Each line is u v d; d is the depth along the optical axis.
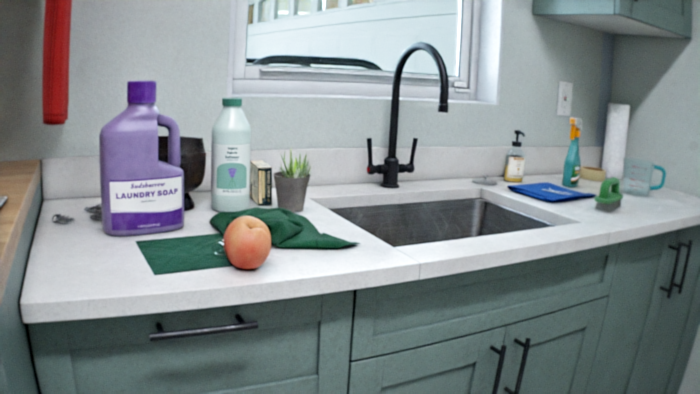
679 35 1.621
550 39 1.814
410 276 0.947
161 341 0.823
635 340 1.447
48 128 1.203
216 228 1.087
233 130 1.162
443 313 1.059
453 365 1.096
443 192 1.557
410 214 1.520
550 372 1.273
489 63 1.772
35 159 1.203
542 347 1.231
